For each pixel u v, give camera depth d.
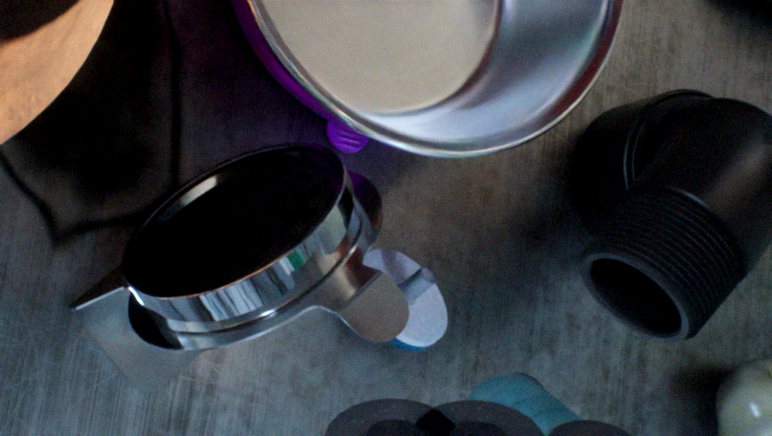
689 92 0.461
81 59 0.318
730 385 0.464
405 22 0.442
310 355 0.421
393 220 0.439
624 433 0.237
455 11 0.450
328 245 0.348
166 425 0.399
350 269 0.347
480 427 0.175
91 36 0.315
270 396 0.414
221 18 0.422
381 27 0.438
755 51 0.513
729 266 0.406
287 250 0.341
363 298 0.338
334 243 0.350
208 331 0.349
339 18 0.431
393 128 0.390
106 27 0.406
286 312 0.343
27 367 0.384
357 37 0.433
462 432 0.174
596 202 0.460
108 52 0.404
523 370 0.454
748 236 0.408
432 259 0.444
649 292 0.431
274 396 0.415
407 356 0.436
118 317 0.396
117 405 0.394
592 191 0.461
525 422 0.177
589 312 0.468
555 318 0.462
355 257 0.351
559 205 0.468
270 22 0.375
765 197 0.412
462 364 0.444
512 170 0.461
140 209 0.403
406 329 0.412
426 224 0.444
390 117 0.434
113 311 0.395
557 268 0.464
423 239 0.443
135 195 0.403
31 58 0.276
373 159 0.439
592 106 0.479
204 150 0.414
